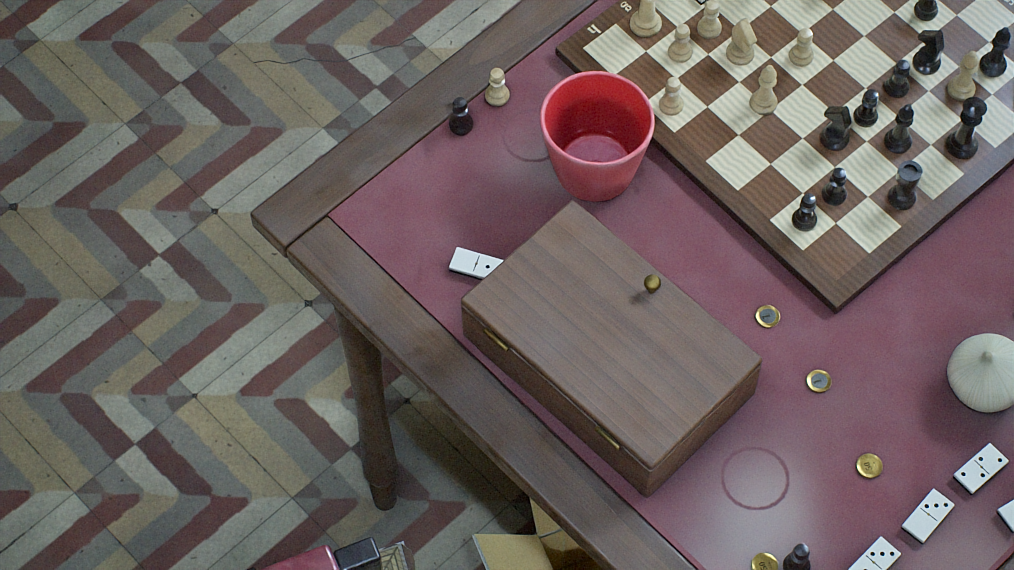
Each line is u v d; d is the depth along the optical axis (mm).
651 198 2042
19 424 2736
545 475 1900
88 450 2718
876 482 1897
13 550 2652
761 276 2000
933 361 1956
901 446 1914
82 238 2871
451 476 2699
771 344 1965
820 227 2009
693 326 1891
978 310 1982
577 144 2062
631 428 1842
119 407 2747
